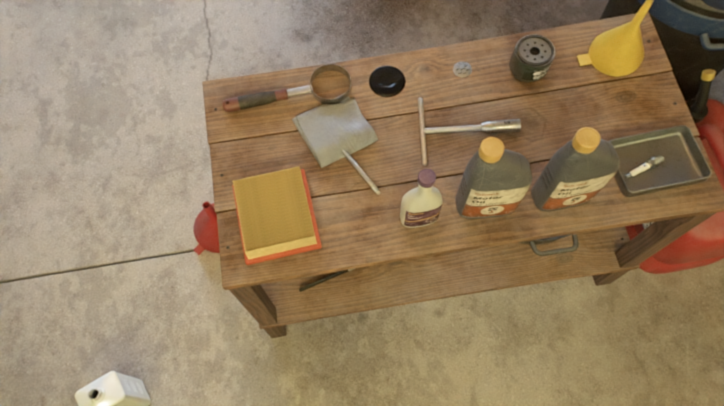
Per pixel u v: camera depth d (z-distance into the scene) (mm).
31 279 1659
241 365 1559
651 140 1162
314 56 1916
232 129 1194
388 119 1196
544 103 1201
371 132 1159
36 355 1583
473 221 1110
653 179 1132
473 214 1085
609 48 1191
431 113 1199
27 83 1894
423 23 1955
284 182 1108
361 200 1131
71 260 1676
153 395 1538
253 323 1599
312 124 1187
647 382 1528
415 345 1569
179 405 1527
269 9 1988
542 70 1173
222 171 1159
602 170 974
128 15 1986
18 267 1673
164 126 1830
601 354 1554
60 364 1573
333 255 1091
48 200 1745
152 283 1646
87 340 1594
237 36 1950
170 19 1978
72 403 1537
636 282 1622
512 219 1110
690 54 1514
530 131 1178
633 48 1177
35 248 1692
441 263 1474
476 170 948
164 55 1926
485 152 904
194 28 1964
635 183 1129
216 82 1236
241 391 1536
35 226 1716
